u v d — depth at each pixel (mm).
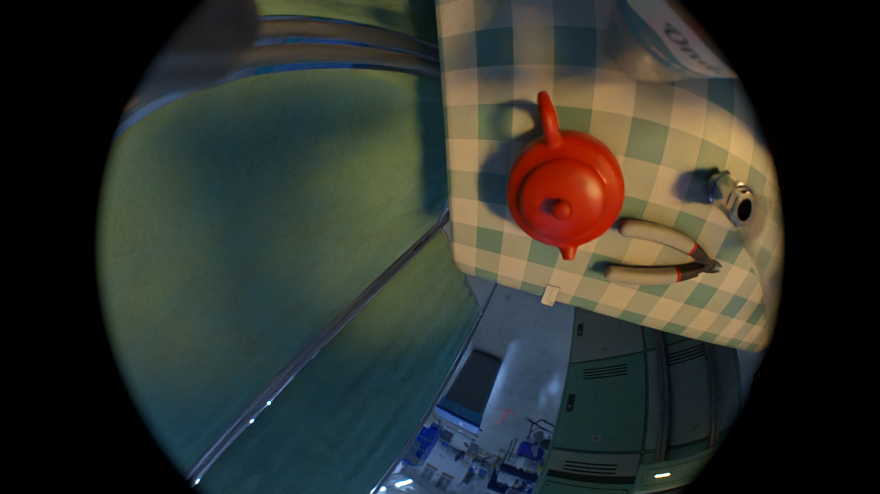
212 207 134
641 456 231
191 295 139
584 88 118
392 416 573
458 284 911
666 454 181
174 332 123
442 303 818
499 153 182
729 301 106
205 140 102
